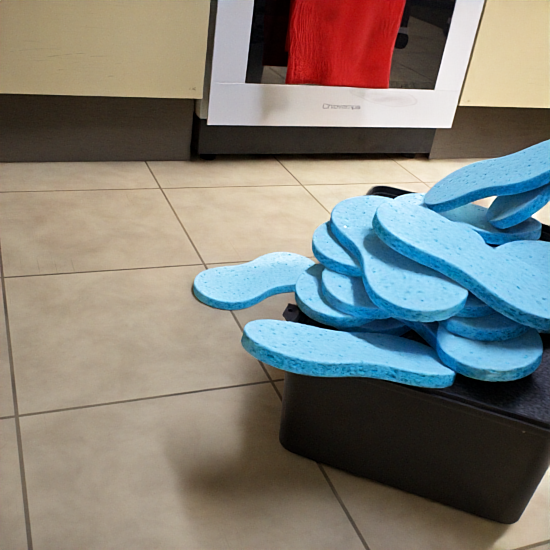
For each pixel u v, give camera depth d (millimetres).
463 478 693
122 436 754
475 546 688
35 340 879
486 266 692
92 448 733
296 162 1572
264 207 1332
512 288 669
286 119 1449
